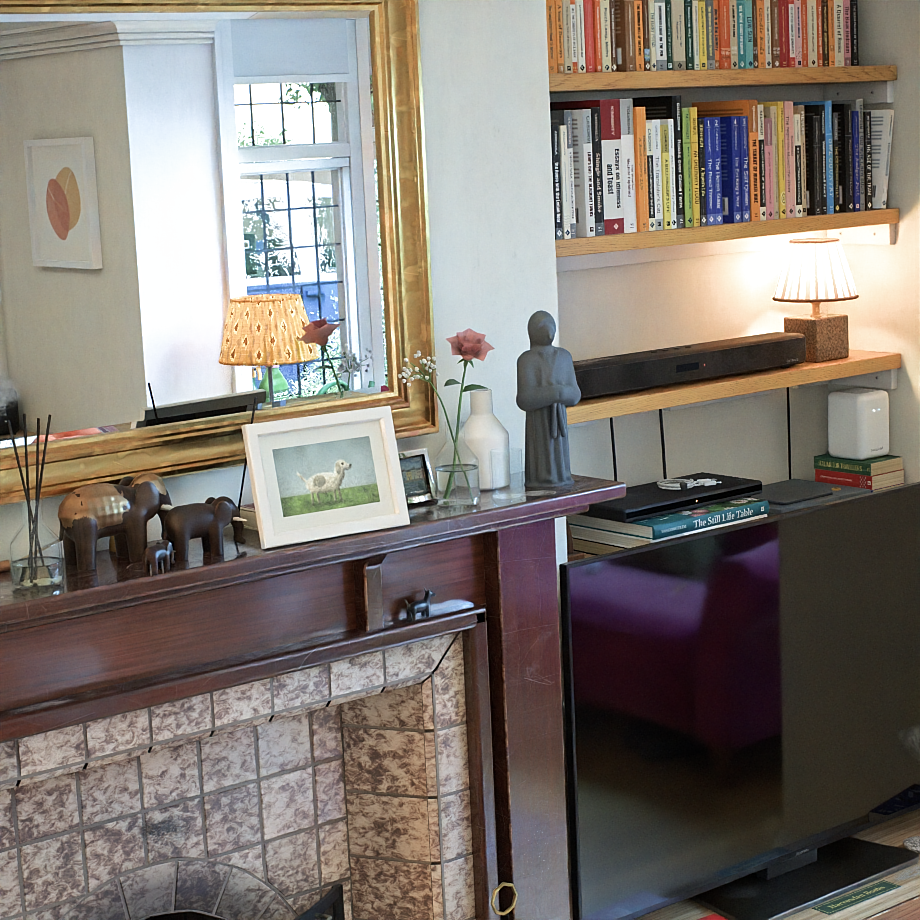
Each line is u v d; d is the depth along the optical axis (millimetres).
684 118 3696
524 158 3215
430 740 3126
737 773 3570
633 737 3398
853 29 3977
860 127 4002
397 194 3034
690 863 3517
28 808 2840
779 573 3587
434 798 3148
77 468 2744
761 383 3876
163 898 2996
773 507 3843
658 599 3402
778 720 3625
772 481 4219
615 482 3135
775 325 4178
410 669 3079
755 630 3562
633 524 3640
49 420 2576
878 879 3699
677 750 3468
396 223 3041
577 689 3305
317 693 2974
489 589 3166
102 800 2914
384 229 3039
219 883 3056
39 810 2851
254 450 2755
